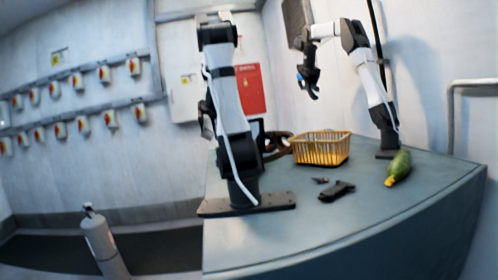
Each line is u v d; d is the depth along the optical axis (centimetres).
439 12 45.6
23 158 193.4
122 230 216.9
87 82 204.1
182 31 217.6
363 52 64.8
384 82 74.9
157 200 233.0
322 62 127.3
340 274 27.9
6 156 175.9
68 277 126.7
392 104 62.9
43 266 131.9
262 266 26.4
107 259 116.8
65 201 211.3
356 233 29.8
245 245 31.8
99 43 201.5
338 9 97.8
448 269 36.6
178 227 221.5
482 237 37.7
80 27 193.7
